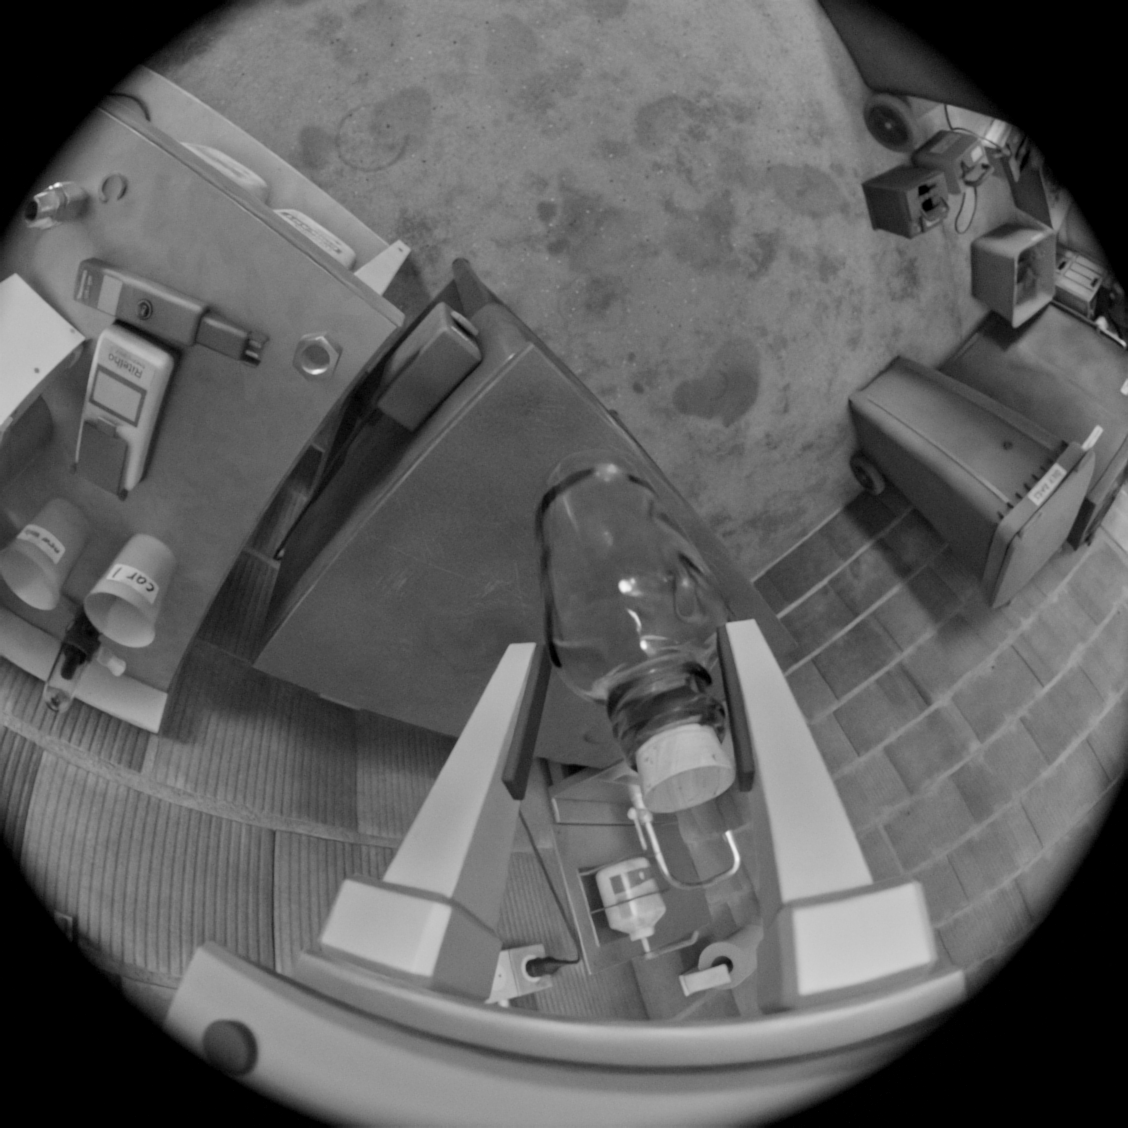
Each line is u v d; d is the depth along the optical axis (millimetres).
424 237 924
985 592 1121
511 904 689
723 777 61
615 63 711
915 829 1099
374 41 576
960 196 983
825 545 1913
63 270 170
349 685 490
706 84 761
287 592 445
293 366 282
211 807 442
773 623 626
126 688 416
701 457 1553
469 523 382
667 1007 691
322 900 467
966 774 1063
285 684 679
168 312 213
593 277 1080
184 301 215
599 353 1227
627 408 1363
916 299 1272
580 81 735
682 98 786
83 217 155
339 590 395
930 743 1218
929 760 1191
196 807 425
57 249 158
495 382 309
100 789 330
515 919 667
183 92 400
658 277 1110
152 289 200
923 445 1191
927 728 1252
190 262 211
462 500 366
